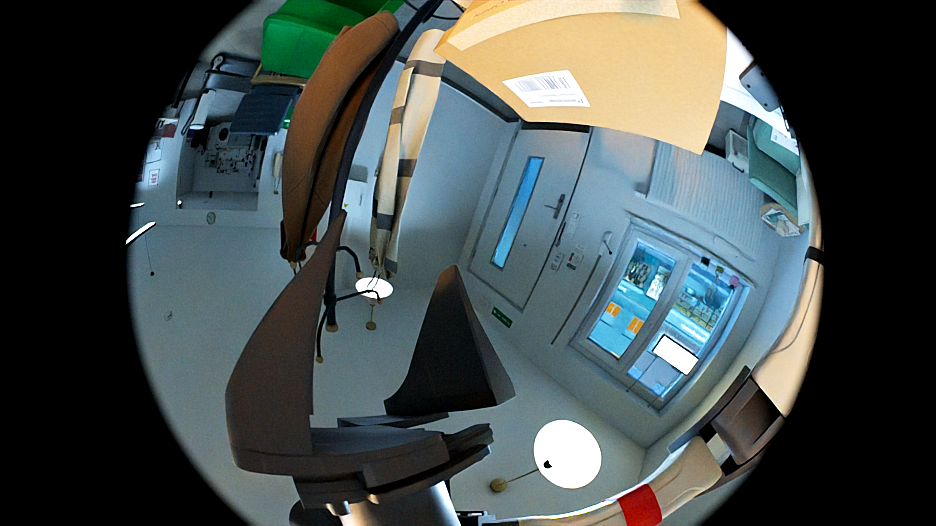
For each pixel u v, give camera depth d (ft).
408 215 6.533
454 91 5.111
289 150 0.956
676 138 0.393
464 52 0.456
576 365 4.840
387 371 3.929
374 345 4.501
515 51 0.395
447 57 0.502
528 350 6.115
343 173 1.213
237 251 4.455
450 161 6.492
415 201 6.450
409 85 1.149
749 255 1.295
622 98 0.403
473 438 0.194
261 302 3.557
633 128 0.531
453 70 4.129
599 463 1.182
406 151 1.474
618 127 0.592
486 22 0.273
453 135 6.031
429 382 0.315
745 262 1.512
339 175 1.206
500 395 0.255
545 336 5.703
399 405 0.347
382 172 1.503
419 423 0.280
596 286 4.655
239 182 10.379
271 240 6.552
